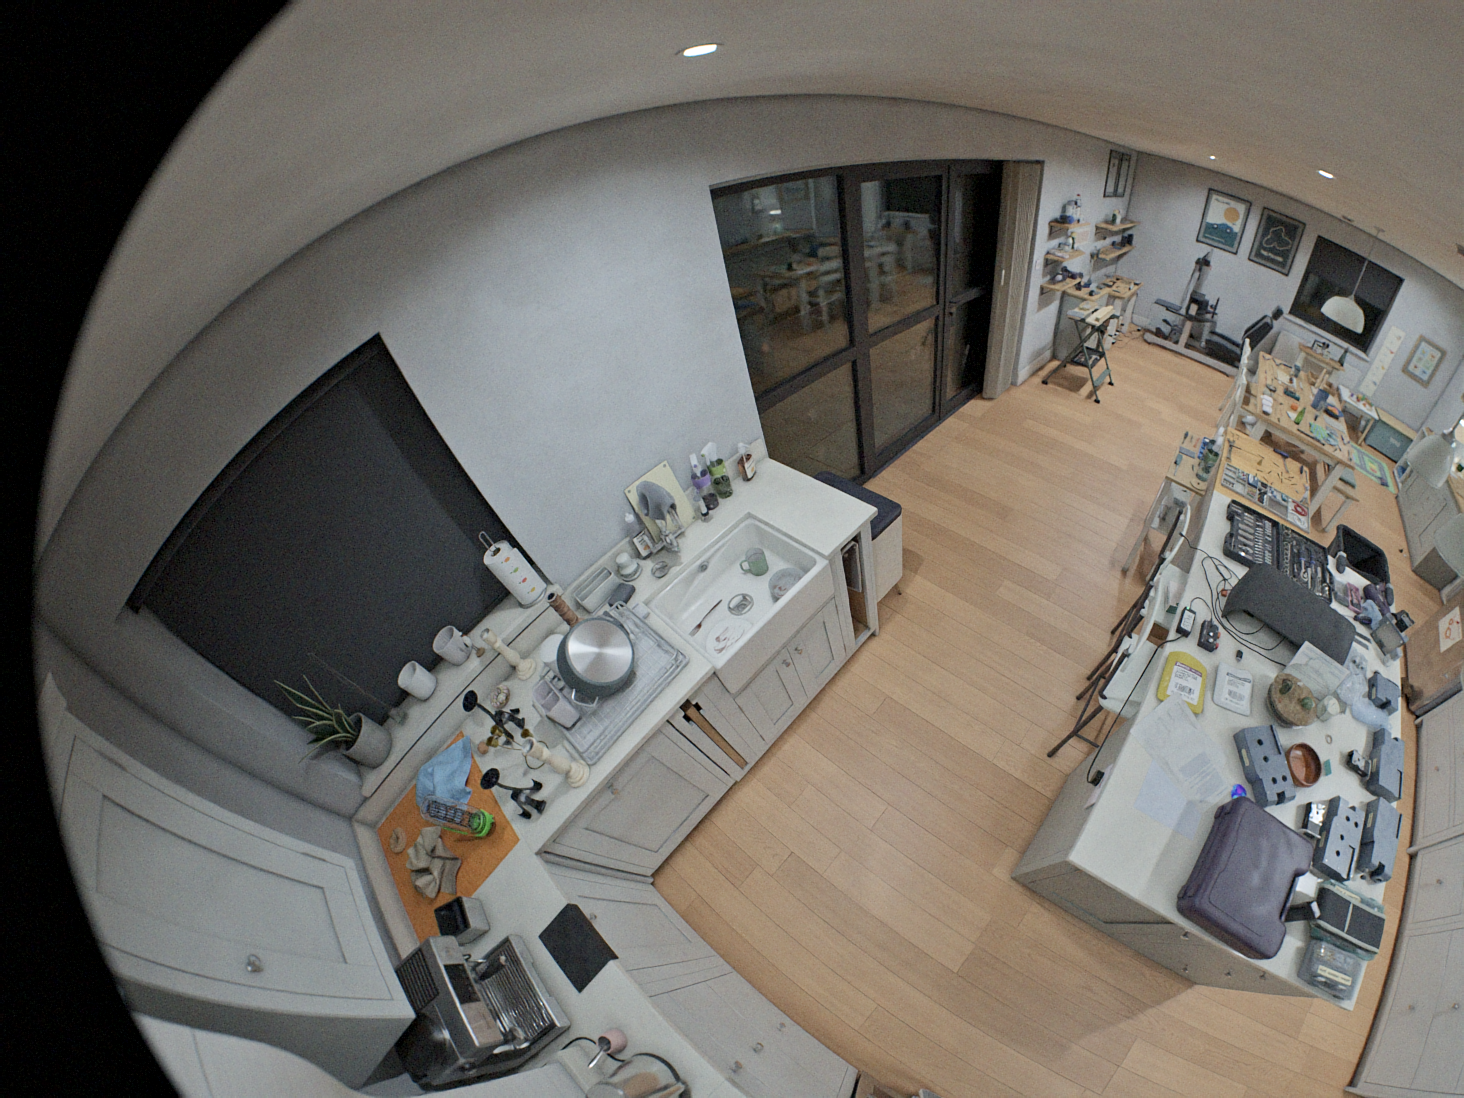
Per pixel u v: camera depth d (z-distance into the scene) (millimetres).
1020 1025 1443
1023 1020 1454
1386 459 3819
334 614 868
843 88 1045
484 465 1061
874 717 2293
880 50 568
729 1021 1102
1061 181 2799
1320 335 3833
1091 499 3191
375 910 780
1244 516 1751
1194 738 1226
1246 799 1007
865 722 2278
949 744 2198
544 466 1237
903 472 3391
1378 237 2463
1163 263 4592
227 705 513
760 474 1989
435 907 915
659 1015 842
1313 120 378
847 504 1847
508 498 1178
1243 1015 1303
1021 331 3722
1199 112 706
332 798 872
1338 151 487
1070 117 1608
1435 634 1974
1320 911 810
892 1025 1473
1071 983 1527
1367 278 3006
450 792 1095
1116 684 1636
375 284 554
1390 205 733
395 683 1134
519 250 816
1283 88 303
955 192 2335
